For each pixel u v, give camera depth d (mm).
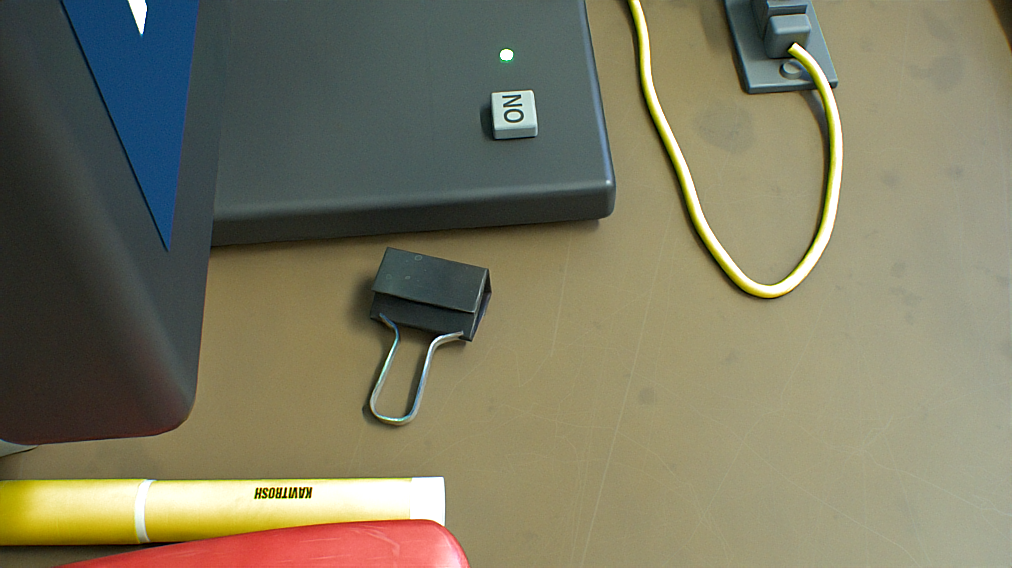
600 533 315
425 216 363
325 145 371
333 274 368
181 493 307
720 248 366
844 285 362
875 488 322
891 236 373
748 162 392
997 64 417
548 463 328
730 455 328
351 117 378
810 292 360
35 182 159
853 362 345
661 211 380
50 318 184
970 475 323
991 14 433
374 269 369
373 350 351
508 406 339
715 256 366
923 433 331
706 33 429
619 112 407
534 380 344
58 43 157
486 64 391
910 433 331
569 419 336
